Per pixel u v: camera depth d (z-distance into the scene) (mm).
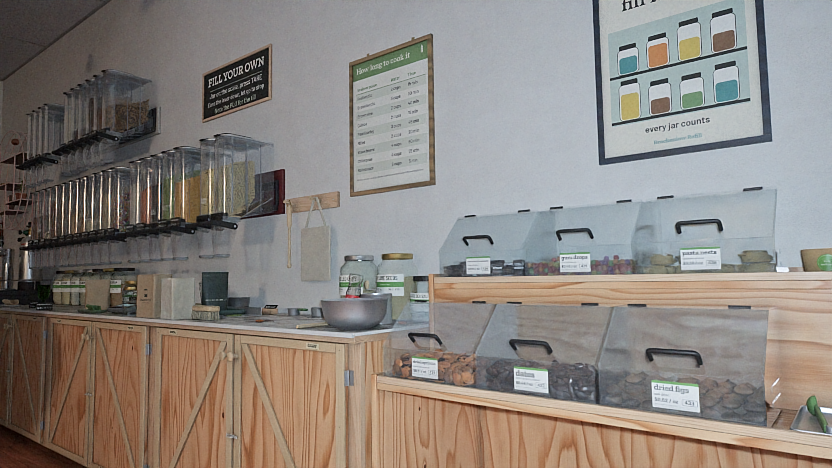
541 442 1780
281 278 2698
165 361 2302
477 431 1910
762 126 1454
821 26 1393
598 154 1720
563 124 1815
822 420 976
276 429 1813
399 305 2036
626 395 1163
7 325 3486
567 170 1799
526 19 1921
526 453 1811
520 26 1934
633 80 1671
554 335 1502
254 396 1908
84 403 2788
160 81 3580
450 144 2099
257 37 2925
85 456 2731
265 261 2786
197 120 3267
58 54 4767
